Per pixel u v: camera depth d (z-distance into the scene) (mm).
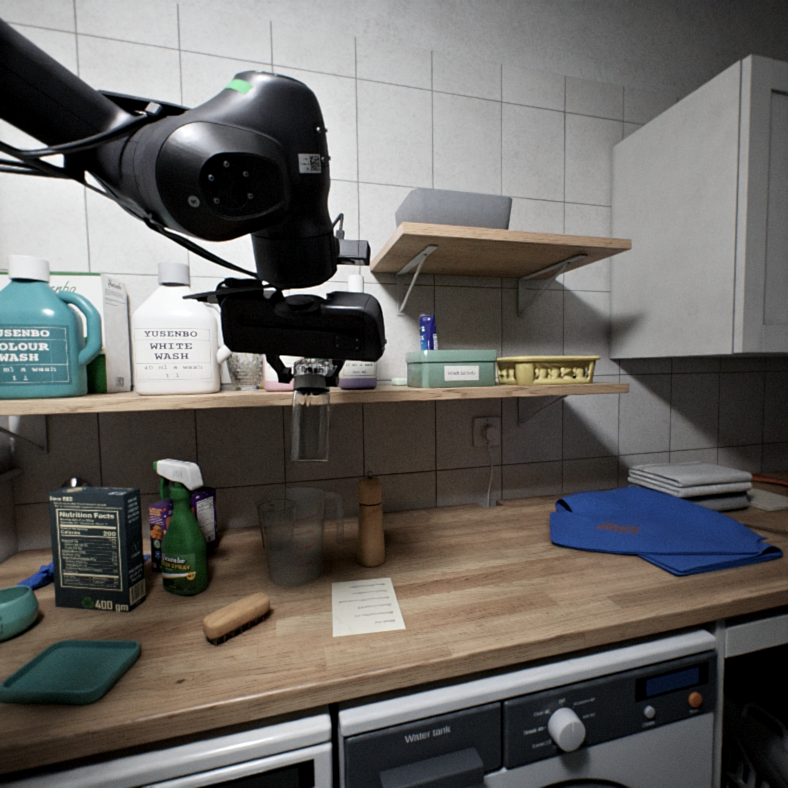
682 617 630
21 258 652
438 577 738
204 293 463
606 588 692
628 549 814
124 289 875
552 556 812
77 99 333
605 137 1192
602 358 1228
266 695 478
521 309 1146
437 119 1064
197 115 316
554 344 1184
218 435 971
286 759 478
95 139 333
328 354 494
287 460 1013
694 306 971
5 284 767
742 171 864
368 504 775
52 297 670
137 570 661
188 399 675
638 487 1061
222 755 461
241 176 328
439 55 1057
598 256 928
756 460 1403
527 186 1138
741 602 659
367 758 503
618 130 1201
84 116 341
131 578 649
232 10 940
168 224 350
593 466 1239
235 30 936
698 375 1322
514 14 1111
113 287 831
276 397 710
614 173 1191
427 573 753
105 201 890
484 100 1094
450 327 1102
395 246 827
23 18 838
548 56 1142
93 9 867
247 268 968
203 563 702
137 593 661
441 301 1092
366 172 1026
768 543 855
